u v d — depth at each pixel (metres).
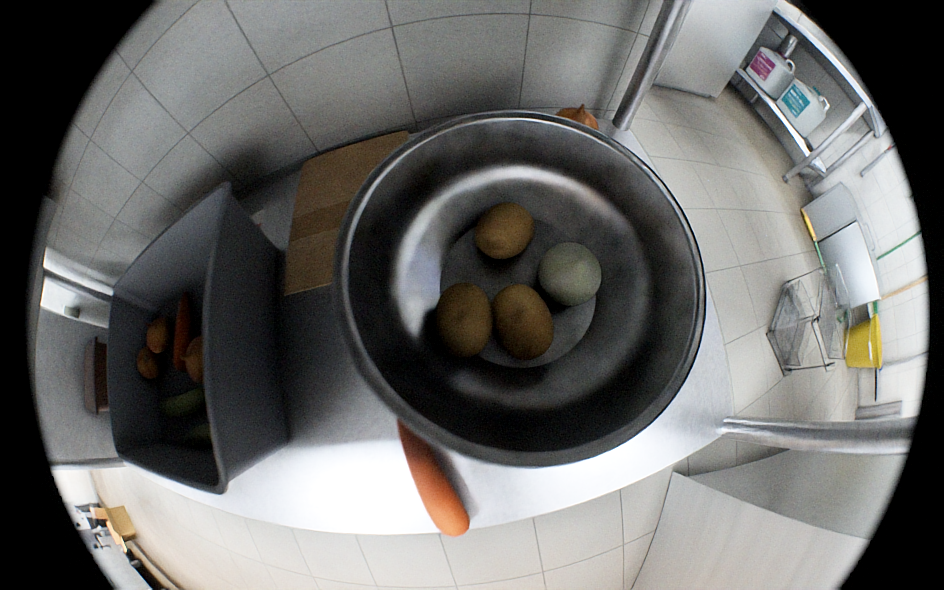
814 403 0.444
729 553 0.193
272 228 0.372
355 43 0.223
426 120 0.411
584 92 0.377
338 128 0.369
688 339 0.200
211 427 0.162
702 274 0.208
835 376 0.450
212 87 0.165
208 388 0.170
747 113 0.784
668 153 0.640
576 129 0.248
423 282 0.318
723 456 0.451
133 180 0.177
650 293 0.276
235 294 0.244
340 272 0.213
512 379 0.296
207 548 0.378
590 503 0.452
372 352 0.212
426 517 0.281
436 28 0.233
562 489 0.287
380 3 0.171
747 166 0.656
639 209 0.268
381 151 0.391
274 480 0.287
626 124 0.388
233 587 0.346
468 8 0.206
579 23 0.228
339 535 0.438
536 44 0.275
